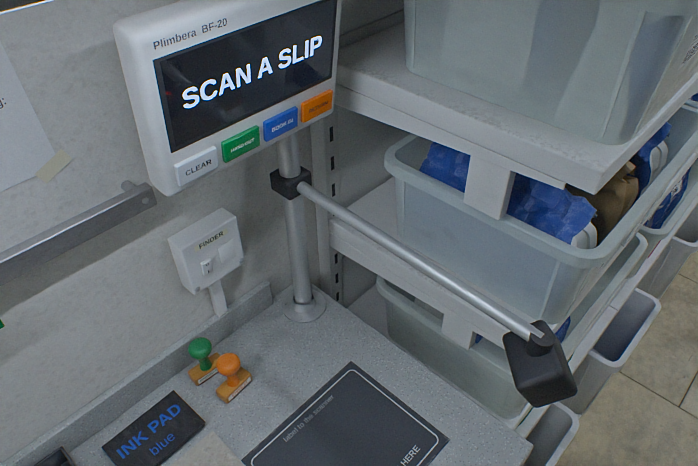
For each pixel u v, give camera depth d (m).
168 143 0.460
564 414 1.248
